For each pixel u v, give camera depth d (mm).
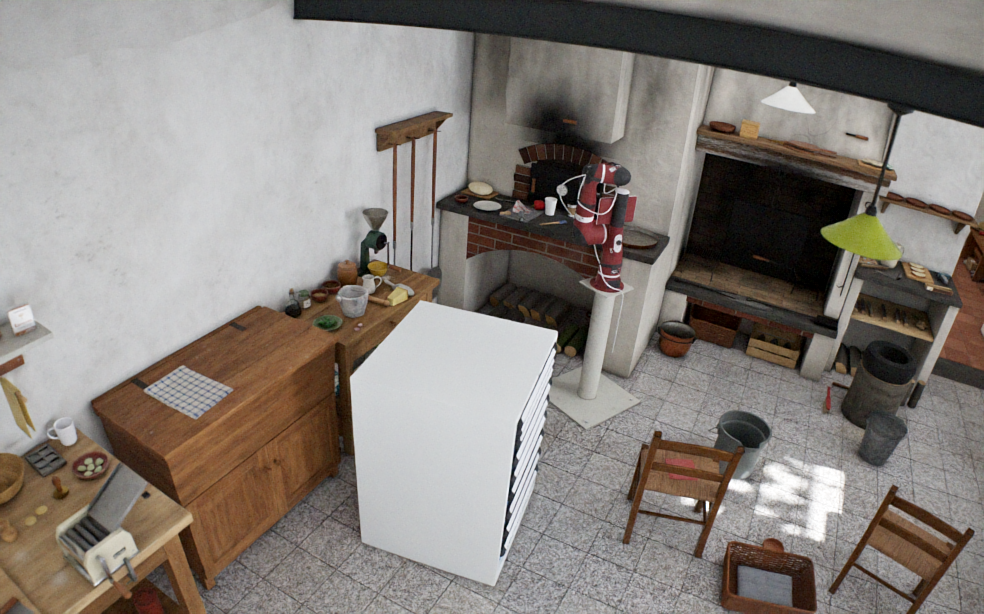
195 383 2581
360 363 4266
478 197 4672
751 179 4804
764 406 4186
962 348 5031
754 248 4987
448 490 2636
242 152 2821
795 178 4621
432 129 4169
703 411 4115
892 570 2897
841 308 4366
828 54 1834
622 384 4354
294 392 2842
